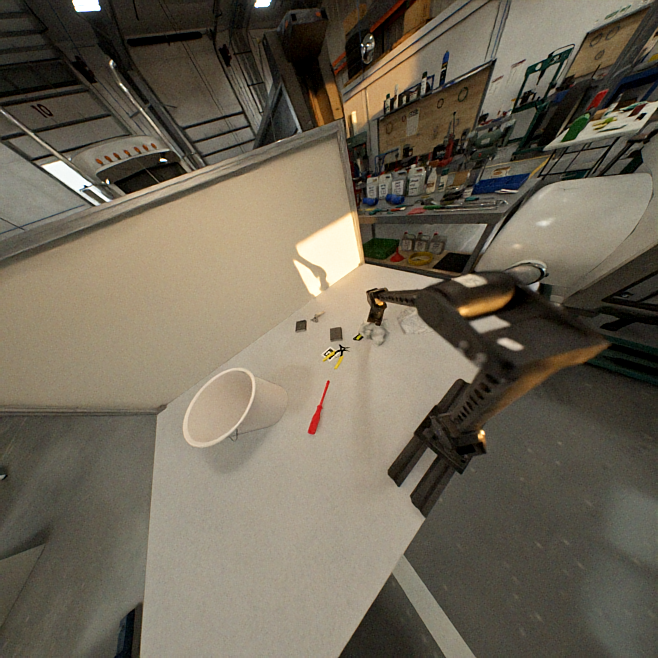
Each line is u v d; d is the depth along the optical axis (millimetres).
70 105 5723
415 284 962
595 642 567
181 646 373
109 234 469
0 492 1734
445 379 583
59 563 1164
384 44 6404
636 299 1238
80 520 1317
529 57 4101
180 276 623
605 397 947
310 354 835
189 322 733
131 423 1857
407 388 599
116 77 3240
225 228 630
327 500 463
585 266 923
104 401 690
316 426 581
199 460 639
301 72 5082
